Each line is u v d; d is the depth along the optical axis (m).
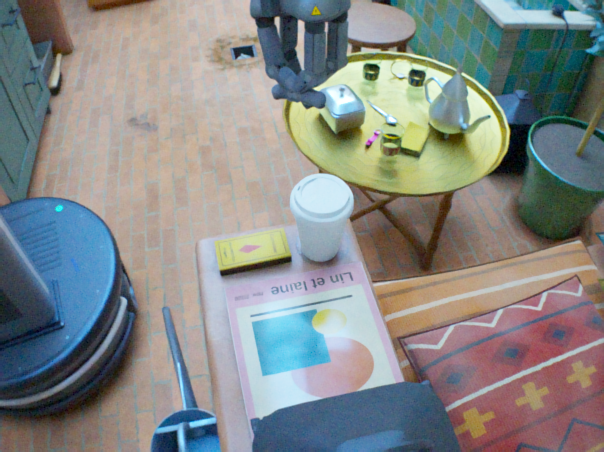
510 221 1.603
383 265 1.495
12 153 1.493
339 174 1.163
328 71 0.579
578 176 1.343
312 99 0.563
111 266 1.175
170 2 2.614
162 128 1.899
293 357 0.665
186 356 1.310
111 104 2.009
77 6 2.662
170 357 1.307
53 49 2.250
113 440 1.157
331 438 0.322
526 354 0.725
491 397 0.697
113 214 1.623
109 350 1.180
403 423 0.329
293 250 0.783
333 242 0.729
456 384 0.729
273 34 0.548
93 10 2.608
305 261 0.770
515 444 0.653
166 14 2.518
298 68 0.618
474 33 1.667
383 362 0.660
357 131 1.260
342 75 1.420
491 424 0.678
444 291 0.963
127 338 1.232
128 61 2.222
